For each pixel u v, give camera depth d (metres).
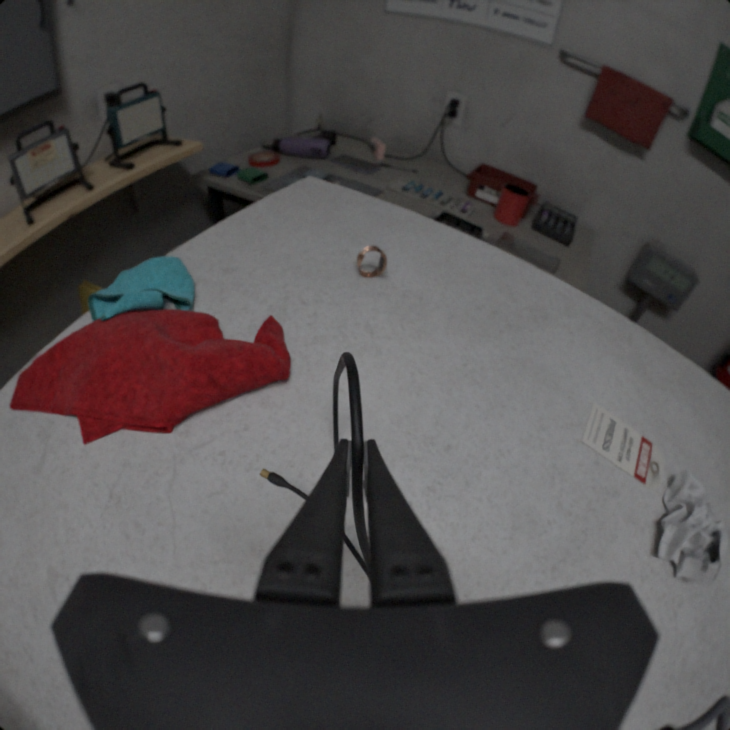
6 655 0.151
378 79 1.085
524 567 0.289
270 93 1.210
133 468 0.309
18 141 0.450
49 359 0.346
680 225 0.842
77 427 0.323
